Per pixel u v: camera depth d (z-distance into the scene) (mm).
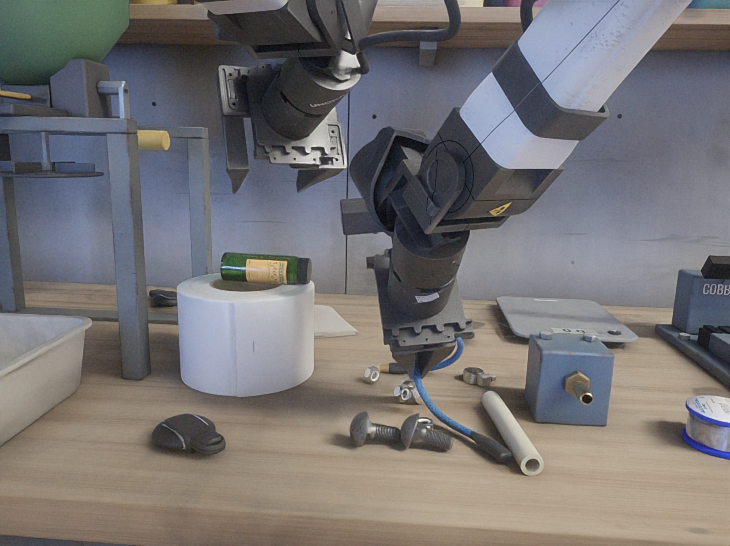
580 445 538
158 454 503
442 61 988
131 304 642
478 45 952
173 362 718
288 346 637
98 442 521
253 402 611
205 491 451
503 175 368
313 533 430
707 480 484
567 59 325
